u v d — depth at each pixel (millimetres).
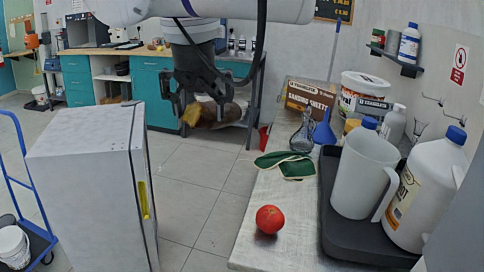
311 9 197
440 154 384
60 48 3510
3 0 3469
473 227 96
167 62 2399
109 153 878
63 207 957
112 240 1093
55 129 1019
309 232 536
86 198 955
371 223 540
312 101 1054
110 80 3011
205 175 2201
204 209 1842
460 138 352
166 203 1889
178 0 232
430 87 782
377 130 958
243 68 2177
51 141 927
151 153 2495
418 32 830
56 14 3243
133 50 2511
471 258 88
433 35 736
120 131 1005
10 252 1035
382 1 1439
